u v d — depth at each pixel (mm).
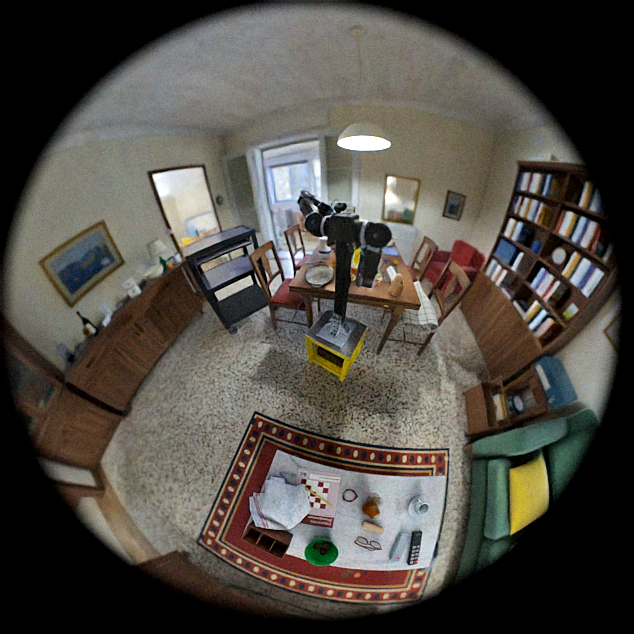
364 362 1372
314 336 1071
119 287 1027
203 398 1149
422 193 1630
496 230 1098
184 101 482
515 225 663
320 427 988
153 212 1205
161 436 804
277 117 1331
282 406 1127
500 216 970
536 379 372
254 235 1284
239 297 1952
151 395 1088
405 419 936
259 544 191
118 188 667
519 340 657
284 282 1637
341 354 954
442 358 1263
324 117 1229
